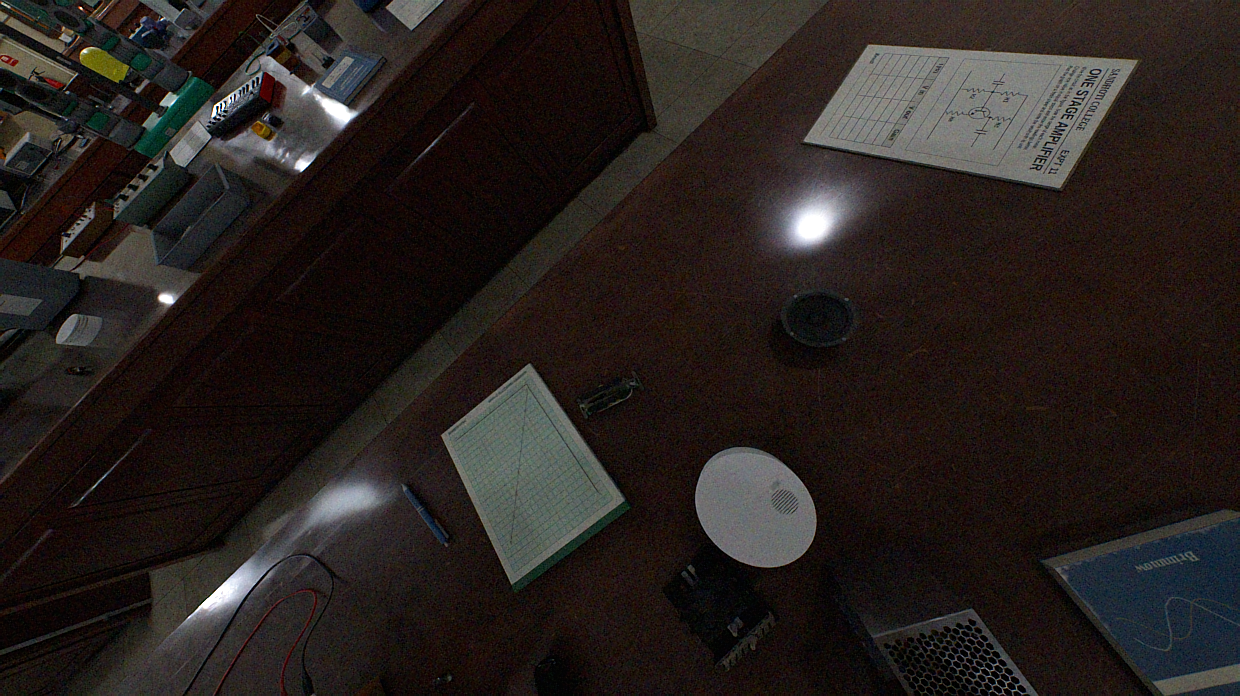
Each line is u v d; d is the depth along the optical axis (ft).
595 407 1.392
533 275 5.532
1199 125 1.080
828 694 0.979
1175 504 0.873
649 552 1.238
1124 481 0.913
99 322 3.533
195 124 4.454
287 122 3.495
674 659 1.121
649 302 1.535
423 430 1.744
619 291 1.603
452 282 5.222
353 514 1.734
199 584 5.974
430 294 5.108
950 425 1.065
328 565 1.692
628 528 1.286
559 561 1.333
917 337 1.162
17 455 3.280
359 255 3.993
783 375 1.264
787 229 1.423
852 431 1.144
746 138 1.620
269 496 6.043
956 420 1.064
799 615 1.051
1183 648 0.780
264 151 3.470
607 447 1.403
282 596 1.729
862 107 1.463
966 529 0.985
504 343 1.737
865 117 1.445
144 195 3.772
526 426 1.534
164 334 3.262
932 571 0.983
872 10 1.599
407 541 1.584
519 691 1.245
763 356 1.307
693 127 5.342
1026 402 1.023
